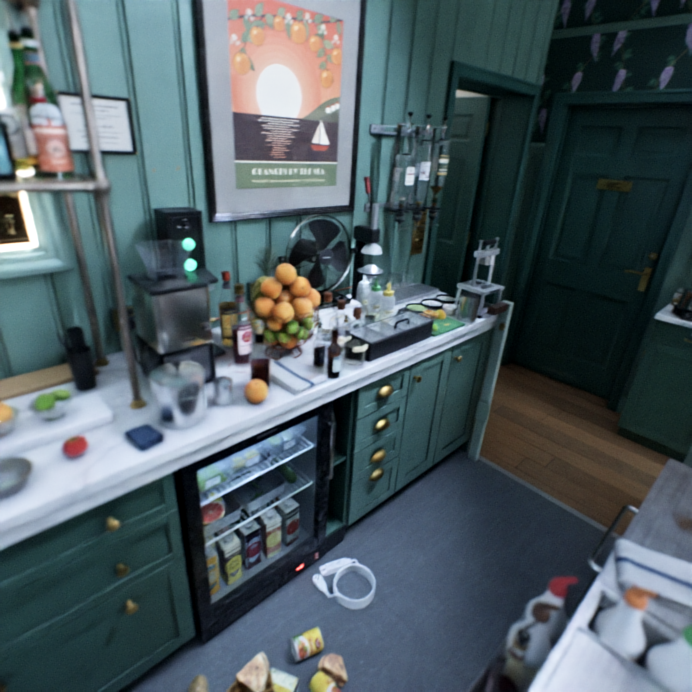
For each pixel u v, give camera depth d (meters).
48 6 1.221
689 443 2.662
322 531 1.906
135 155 1.495
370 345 1.684
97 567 1.191
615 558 1.118
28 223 1.337
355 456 1.878
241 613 1.706
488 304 2.346
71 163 1.067
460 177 3.583
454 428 2.511
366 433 1.891
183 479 1.287
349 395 1.750
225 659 1.586
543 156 3.187
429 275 2.917
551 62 3.024
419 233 2.686
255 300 1.646
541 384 3.603
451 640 1.690
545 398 3.400
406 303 2.380
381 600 1.822
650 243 2.955
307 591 1.841
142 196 1.557
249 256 1.940
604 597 1.027
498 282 3.649
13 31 1.062
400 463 2.184
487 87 2.805
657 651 0.904
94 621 1.236
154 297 1.268
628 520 2.300
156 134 1.517
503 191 3.394
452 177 3.628
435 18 2.218
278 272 1.556
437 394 2.209
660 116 2.752
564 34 2.918
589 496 2.446
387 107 2.197
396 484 2.232
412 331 1.850
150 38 1.411
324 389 1.538
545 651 0.987
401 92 2.228
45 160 1.022
